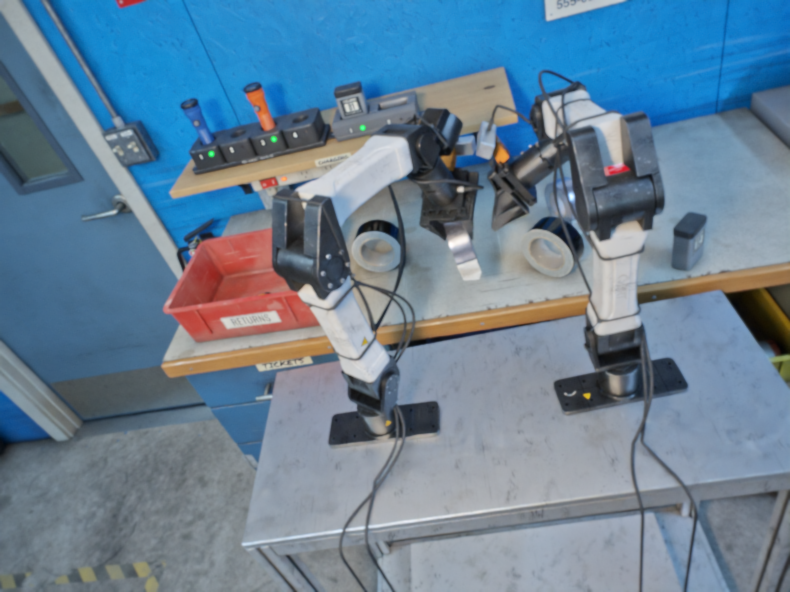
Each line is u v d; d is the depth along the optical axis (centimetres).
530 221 133.1
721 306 101.8
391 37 138.4
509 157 99.5
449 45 139.1
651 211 68.3
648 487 81.1
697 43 136.6
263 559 94.1
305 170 132.7
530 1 132.0
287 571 97.0
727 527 159.3
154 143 159.6
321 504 92.6
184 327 127.1
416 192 156.3
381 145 81.9
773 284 105.4
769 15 132.1
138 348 227.1
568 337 105.5
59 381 242.7
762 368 90.6
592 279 113.5
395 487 91.4
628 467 84.0
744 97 144.5
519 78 143.6
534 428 92.9
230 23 138.0
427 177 91.2
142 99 151.4
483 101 129.2
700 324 100.0
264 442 105.4
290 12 135.7
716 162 131.6
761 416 84.7
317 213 70.5
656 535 138.5
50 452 252.0
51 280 205.2
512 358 105.1
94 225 188.4
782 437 81.6
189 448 232.6
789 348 131.6
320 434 103.4
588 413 92.5
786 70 139.9
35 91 159.2
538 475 86.7
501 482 87.4
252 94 128.6
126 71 146.7
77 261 198.9
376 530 88.1
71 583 199.8
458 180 100.2
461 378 104.7
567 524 145.8
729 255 108.9
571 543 142.1
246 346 125.6
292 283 78.1
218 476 218.0
